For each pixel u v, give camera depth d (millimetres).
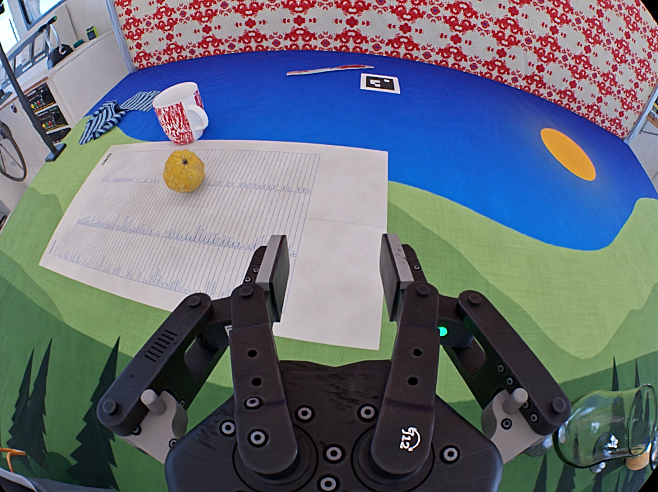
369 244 342
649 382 190
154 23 589
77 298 299
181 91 429
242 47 685
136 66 718
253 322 85
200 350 98
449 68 643
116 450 201
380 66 617
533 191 395
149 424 59
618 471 130
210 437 54
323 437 55
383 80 571
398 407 53
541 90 597
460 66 632
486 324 79
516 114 532
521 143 467
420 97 534
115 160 451
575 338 261
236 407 56
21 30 645
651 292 275
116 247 344
